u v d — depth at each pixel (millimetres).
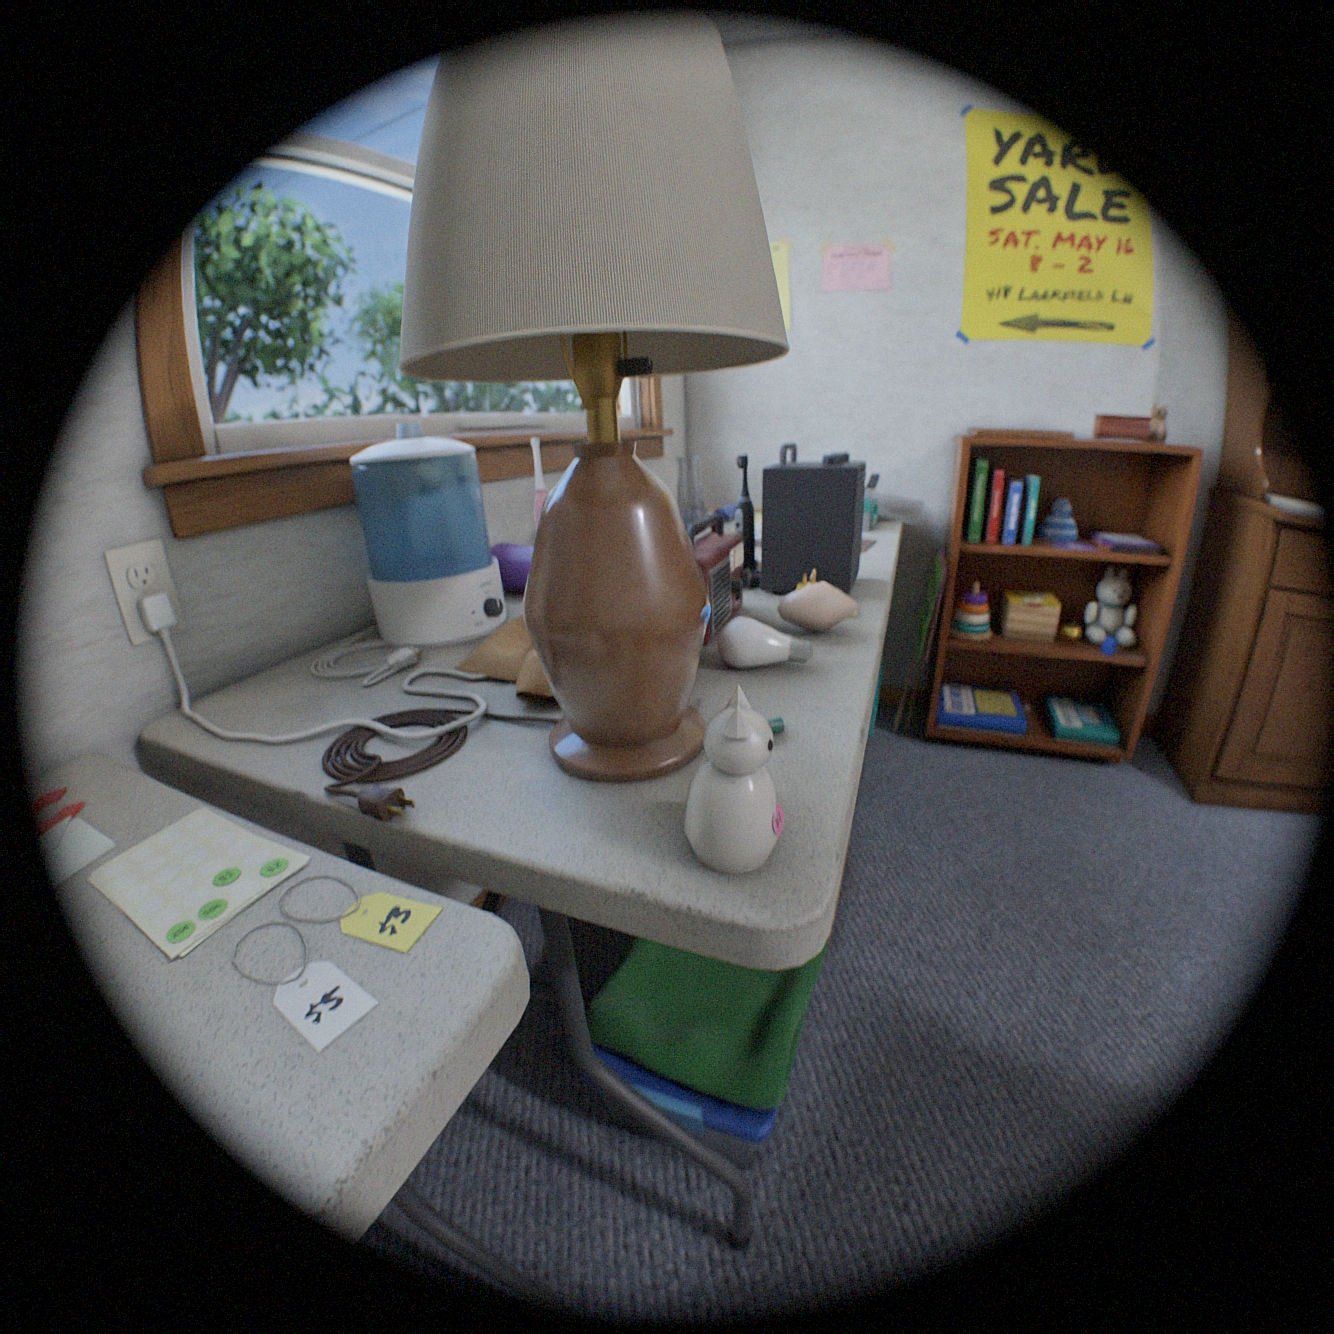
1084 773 1683
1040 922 1175
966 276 1585
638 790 446
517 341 481
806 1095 881
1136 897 1204
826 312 1769
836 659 681
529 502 1274
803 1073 917
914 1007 1018
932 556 1935
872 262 1663
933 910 1238
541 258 270
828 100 1510
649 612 404
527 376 501
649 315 282
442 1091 246
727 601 799
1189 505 1337
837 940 1181
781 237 1726
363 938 313
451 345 292
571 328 276
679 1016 823
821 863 362
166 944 297
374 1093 229
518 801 439
